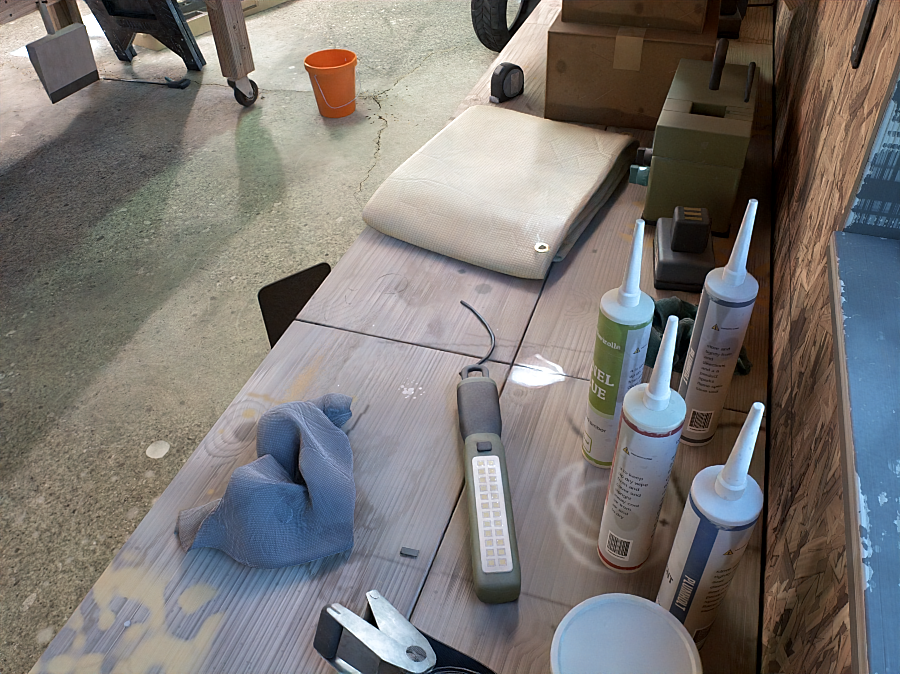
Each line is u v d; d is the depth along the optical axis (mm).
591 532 730
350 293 1039
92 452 2071
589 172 1164
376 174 3224
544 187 1142
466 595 683
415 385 895
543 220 1069
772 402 845
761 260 1062
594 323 970
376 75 4082
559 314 987
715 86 1109
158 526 753
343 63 3688
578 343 942
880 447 452
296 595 689
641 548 667
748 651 631
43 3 2510
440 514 753
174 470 2012
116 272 2739
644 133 1378
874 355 514
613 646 506
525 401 868
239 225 2952
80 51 2674
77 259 2817
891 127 566
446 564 709
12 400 2241
